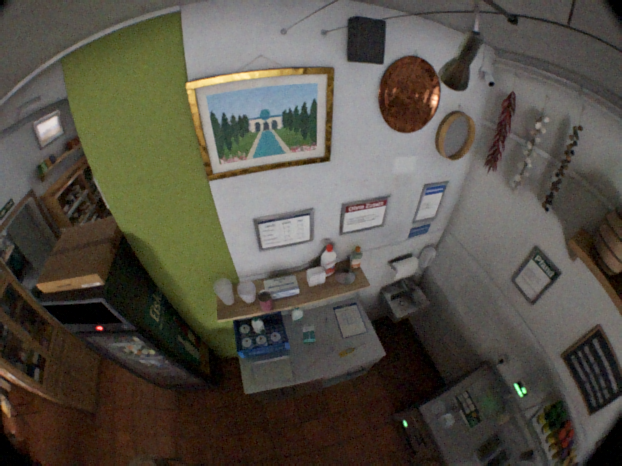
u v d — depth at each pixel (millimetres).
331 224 1425
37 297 2403
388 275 2034
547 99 713
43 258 2016
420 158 1297
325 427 1728
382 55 769
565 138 676
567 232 756
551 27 245
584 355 495
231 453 1446
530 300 1016
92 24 354
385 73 904
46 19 145
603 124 398
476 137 1315
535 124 794
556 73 576
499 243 1299
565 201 755
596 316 488
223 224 1205
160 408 1704
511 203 1161
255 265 1465
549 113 732
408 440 1378
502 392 1097
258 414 1832
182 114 812
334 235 1493
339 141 1096
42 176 1734
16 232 1600
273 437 1635
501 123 1027
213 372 1990
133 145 809
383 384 2067
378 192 1372
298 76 827
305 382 1520
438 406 1176
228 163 996
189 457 1318
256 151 998
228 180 1062
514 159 1074
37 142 1607
